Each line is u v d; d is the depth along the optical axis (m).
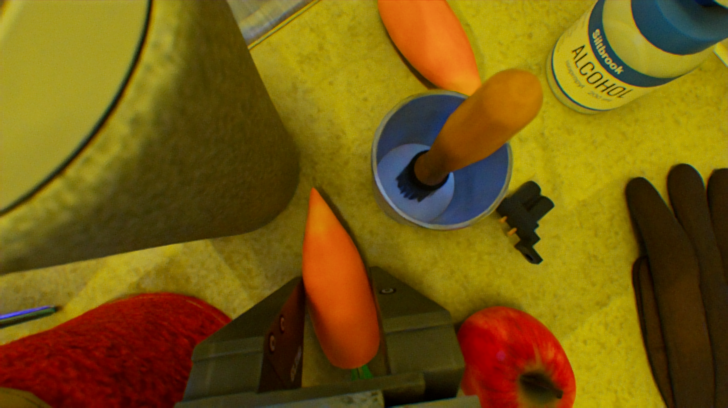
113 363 0.141
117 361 0.143
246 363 0.114
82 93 0.053
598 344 0.234
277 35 0.246
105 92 0.055
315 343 0.226
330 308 0.186
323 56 0.246
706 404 0.214
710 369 0.210
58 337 0.143
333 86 0.244
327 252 0.188
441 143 0.128
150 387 0.143
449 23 0.207
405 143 0.239
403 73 0.247
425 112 0.186
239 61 0.090
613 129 0.249
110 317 0.179
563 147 0.246
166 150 0.067
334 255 0.188
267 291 0.228
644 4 0.172
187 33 0.062
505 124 0.090
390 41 0.249
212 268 0.228
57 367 0.126
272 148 0.142
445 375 0.112
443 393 0.123
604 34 0.191
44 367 0.124
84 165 0.056
